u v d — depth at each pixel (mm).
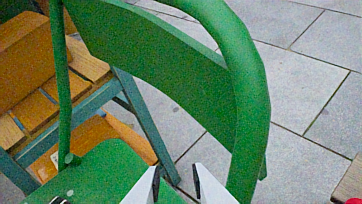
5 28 694
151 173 168
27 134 609
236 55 184
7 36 654
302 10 1570
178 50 268
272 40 1445
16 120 1239
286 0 1680
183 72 290
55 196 510
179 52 269
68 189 528
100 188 514
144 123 791
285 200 887
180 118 1225
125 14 329
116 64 453
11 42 629
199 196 155
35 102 662
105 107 1384
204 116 311
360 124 1004
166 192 480
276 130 1074
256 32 1522
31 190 620
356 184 270
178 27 1731
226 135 286
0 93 639
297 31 1451
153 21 283
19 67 652
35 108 646
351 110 1054
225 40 187
